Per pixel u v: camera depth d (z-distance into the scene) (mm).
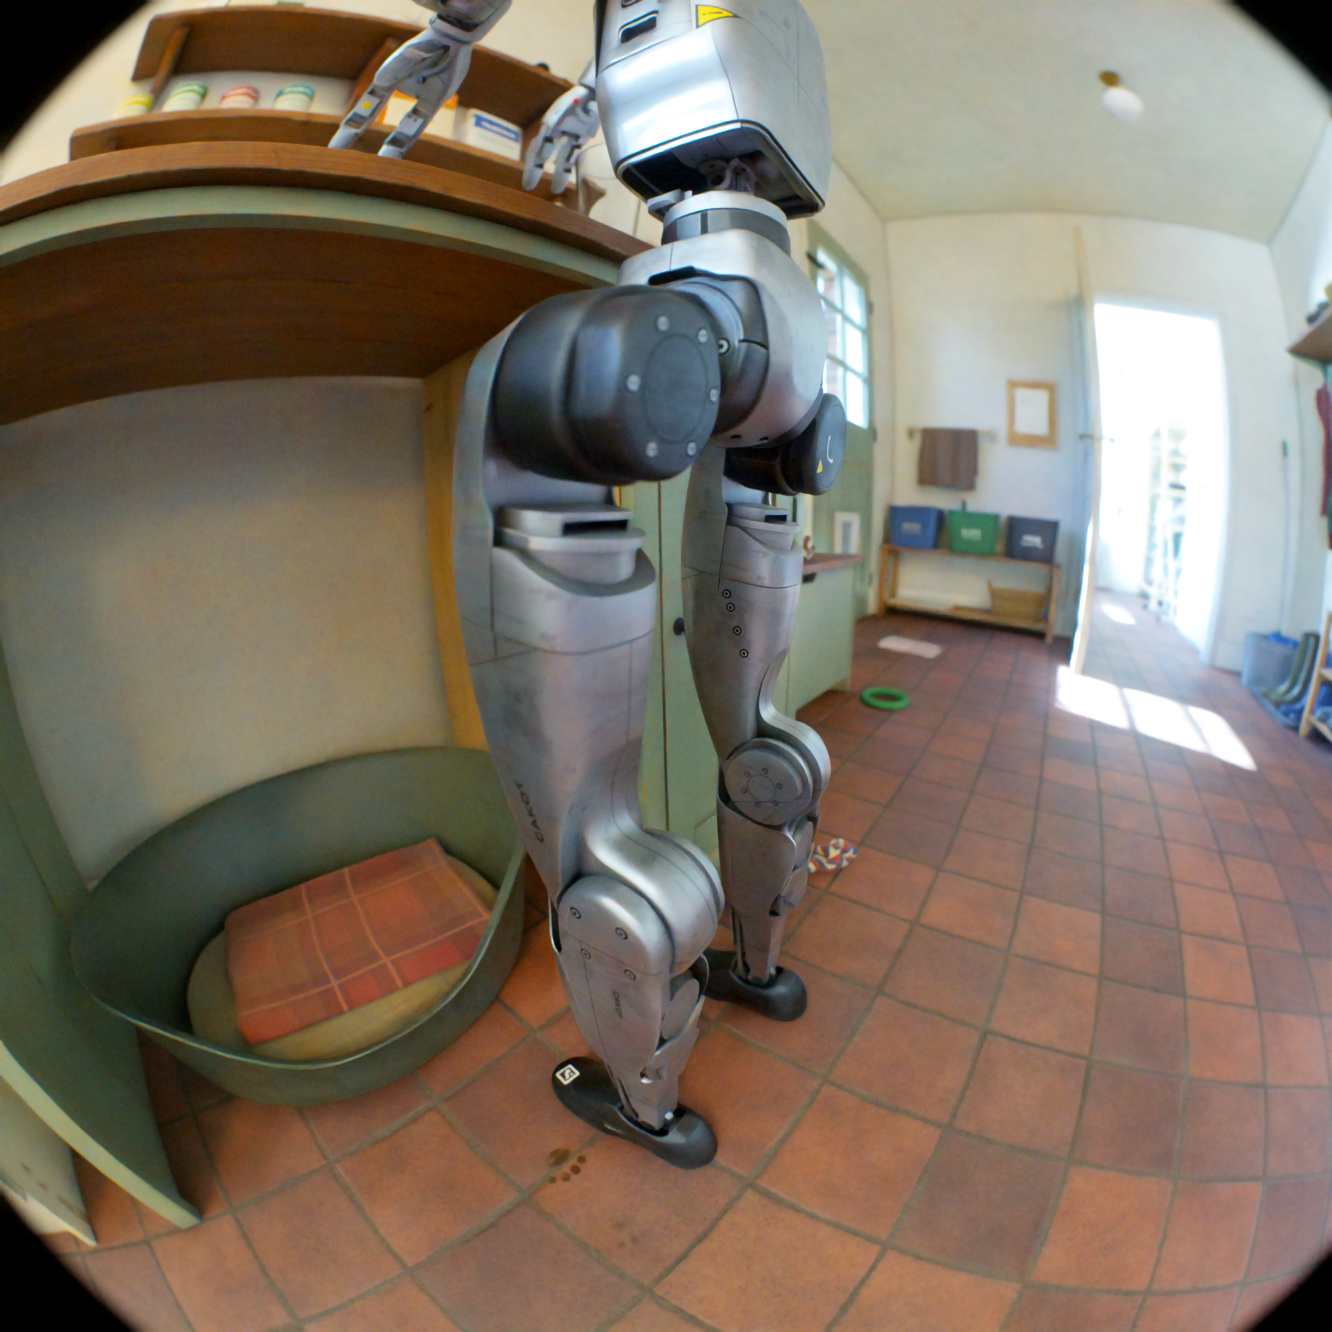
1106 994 509
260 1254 155
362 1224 251
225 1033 367
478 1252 260
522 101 635
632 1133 402
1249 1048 306
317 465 699
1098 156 1136
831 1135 411
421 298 456
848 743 1366
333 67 338
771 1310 219
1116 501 4584
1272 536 1603
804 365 279
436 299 468
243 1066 303
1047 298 2051
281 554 685
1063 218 1768
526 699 258
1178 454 3393
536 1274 249
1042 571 2572
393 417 786
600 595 243
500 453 229
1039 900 729
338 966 518
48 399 247
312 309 401
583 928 298
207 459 542
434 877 716
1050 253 1922
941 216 2210
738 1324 206
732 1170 380
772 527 418
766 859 507
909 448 2865
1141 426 4124
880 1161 370
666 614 615
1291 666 1436
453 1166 353
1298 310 928
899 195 2096
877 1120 421
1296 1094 183
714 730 500
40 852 288
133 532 467
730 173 249
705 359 221
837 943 704
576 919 298
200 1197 179
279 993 449
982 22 603
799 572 460
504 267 420
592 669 250
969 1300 183
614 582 258
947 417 2666
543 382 191
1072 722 1431
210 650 611
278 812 683
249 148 134
